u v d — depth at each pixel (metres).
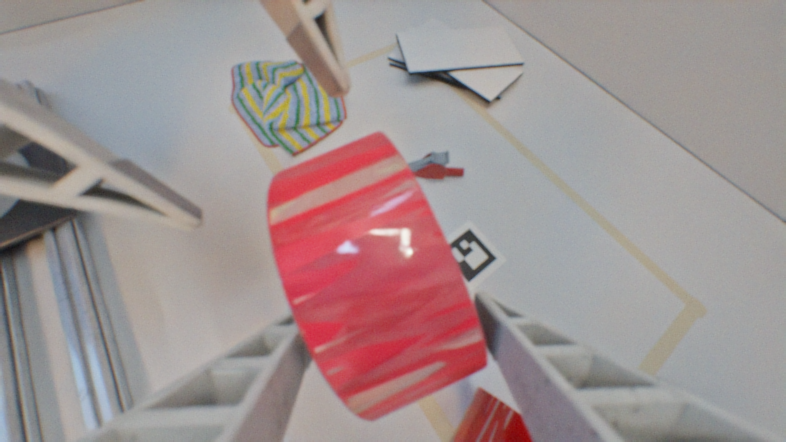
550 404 0.054
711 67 0.328
